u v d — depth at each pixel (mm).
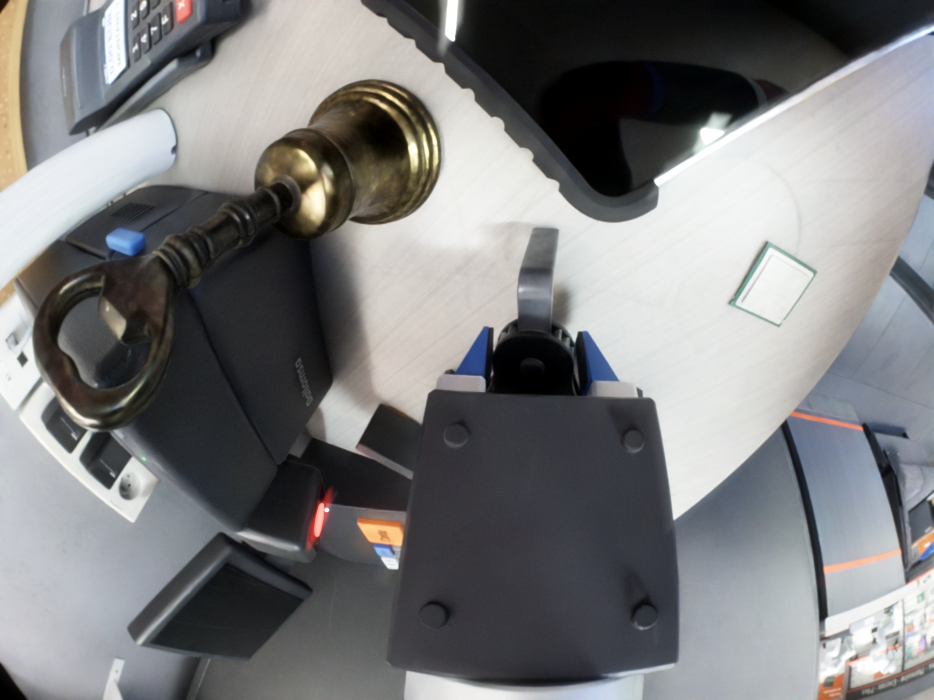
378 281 190
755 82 65
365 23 103
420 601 62
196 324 108
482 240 160
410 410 262
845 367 882
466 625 59
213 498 129
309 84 123
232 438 142
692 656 404
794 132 90
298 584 367
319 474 241
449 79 116
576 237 149
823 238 111
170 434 100
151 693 172
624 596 61
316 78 121
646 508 74
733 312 150
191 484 114
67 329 70
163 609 164
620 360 186
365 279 191
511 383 144
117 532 245
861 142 76
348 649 407
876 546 487
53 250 100
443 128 130
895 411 898
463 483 81
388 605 483
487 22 75
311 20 102
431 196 151
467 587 65
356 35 106
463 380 121
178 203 151
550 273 118
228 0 76
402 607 61
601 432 88
